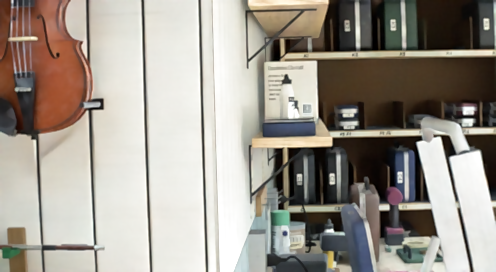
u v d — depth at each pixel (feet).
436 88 15.126
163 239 4.960
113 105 4.937
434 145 6.155
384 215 15.303
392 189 11.248
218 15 5.244
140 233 4.967
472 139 15.133
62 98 4.560
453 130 4.847
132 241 4.973
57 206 4.990
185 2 4.880
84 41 4.929
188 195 4.938
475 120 13.532
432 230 15.264
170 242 4.959
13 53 4.540
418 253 10.491
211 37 4.881
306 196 13.716
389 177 14.378
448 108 14.254
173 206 4.946
